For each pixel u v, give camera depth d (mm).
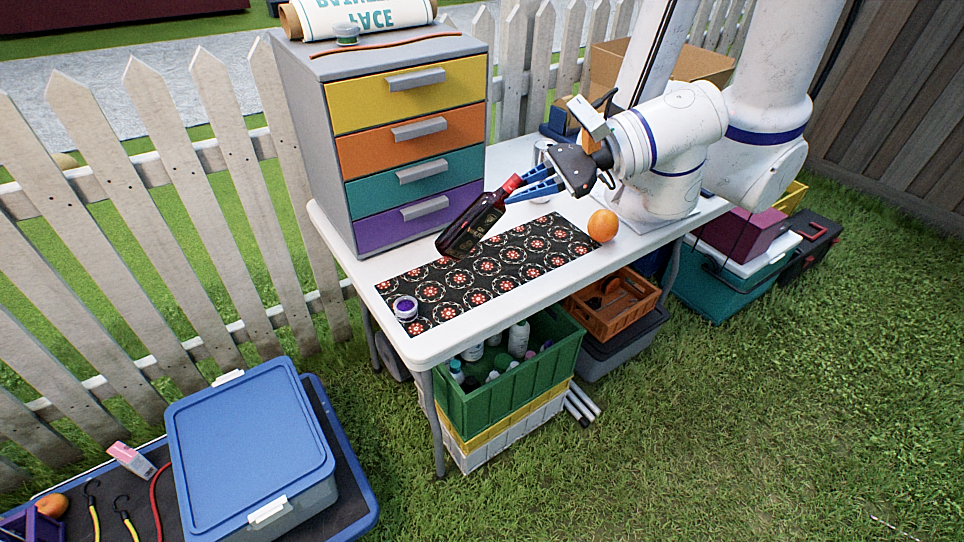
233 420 1045
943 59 2059
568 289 946
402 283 918
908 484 1345
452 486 1299
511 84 1398
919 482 1358
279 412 1064
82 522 1047
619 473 1353
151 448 1183
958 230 2220
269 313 1411
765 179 817
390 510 1242
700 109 645
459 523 1234
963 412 1536
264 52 966
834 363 1682
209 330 1286
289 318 1430
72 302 1034
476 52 826
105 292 1063
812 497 1316
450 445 1345
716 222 1646
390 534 1200
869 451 1405
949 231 2249
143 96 890
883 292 1967
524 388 1214
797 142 809
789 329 1802
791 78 717
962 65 2008
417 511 1255
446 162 912
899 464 1398
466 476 1335
